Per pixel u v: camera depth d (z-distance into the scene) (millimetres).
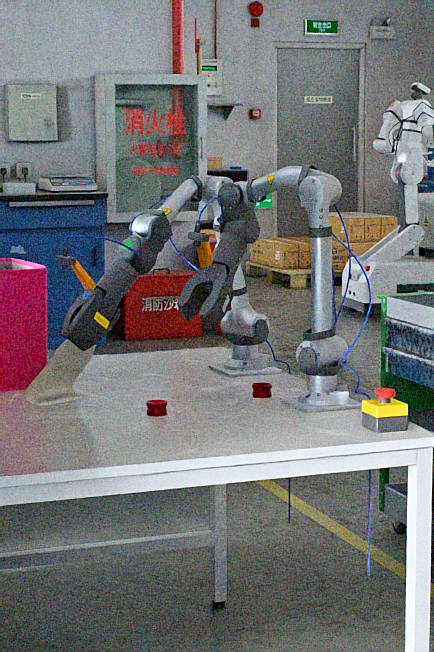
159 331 8778
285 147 14048
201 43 9003
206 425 2873
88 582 4151
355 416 2954
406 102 9806
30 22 8610
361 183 14359
